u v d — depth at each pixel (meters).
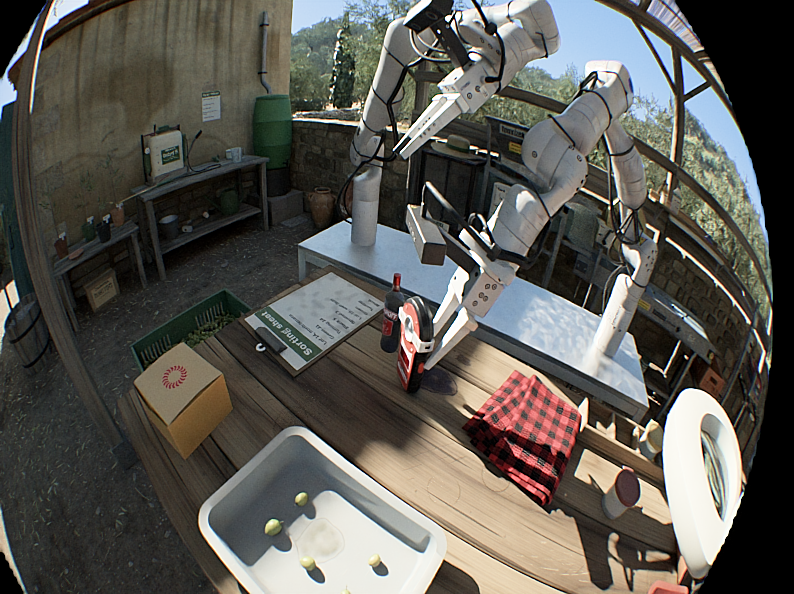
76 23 0.885
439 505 0.407
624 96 0.312
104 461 1.119
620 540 0.300
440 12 0.280
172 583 0.802
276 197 3.498
